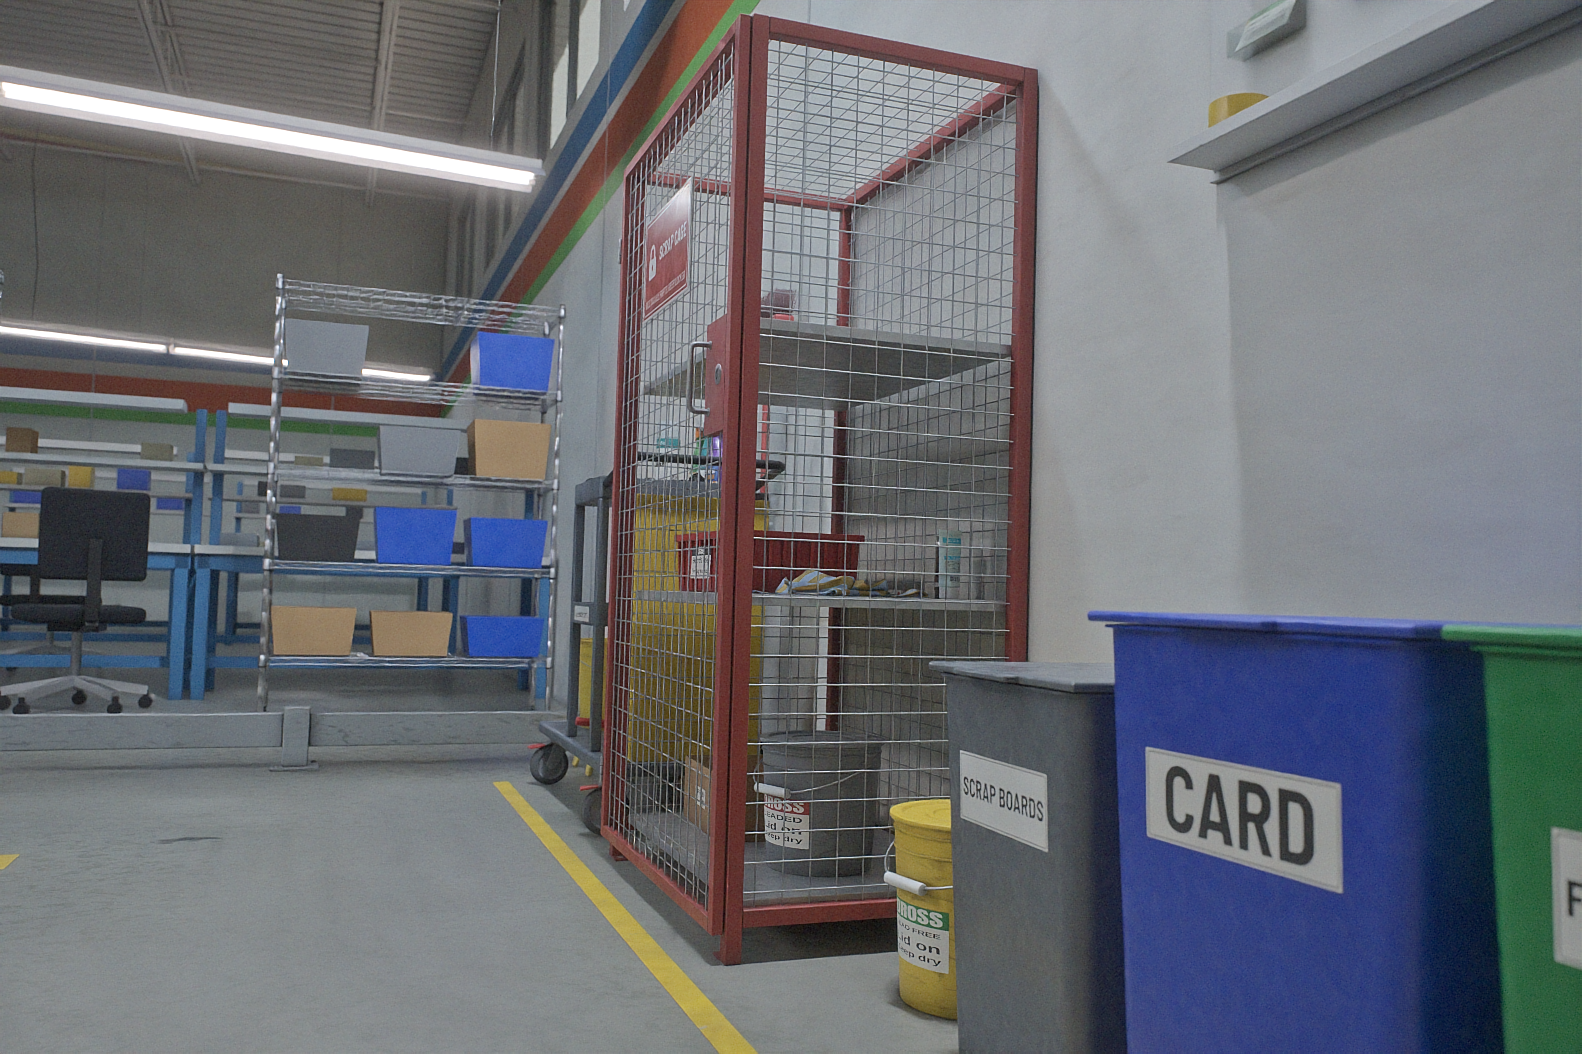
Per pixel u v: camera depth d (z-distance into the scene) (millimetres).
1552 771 865
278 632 5275
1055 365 2269
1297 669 1092
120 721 3958
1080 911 1422
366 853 2875
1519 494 1375
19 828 3044
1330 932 1056
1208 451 1865
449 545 5532
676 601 2421
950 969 1857
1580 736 845
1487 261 1426
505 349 5638
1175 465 1936
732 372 2131
